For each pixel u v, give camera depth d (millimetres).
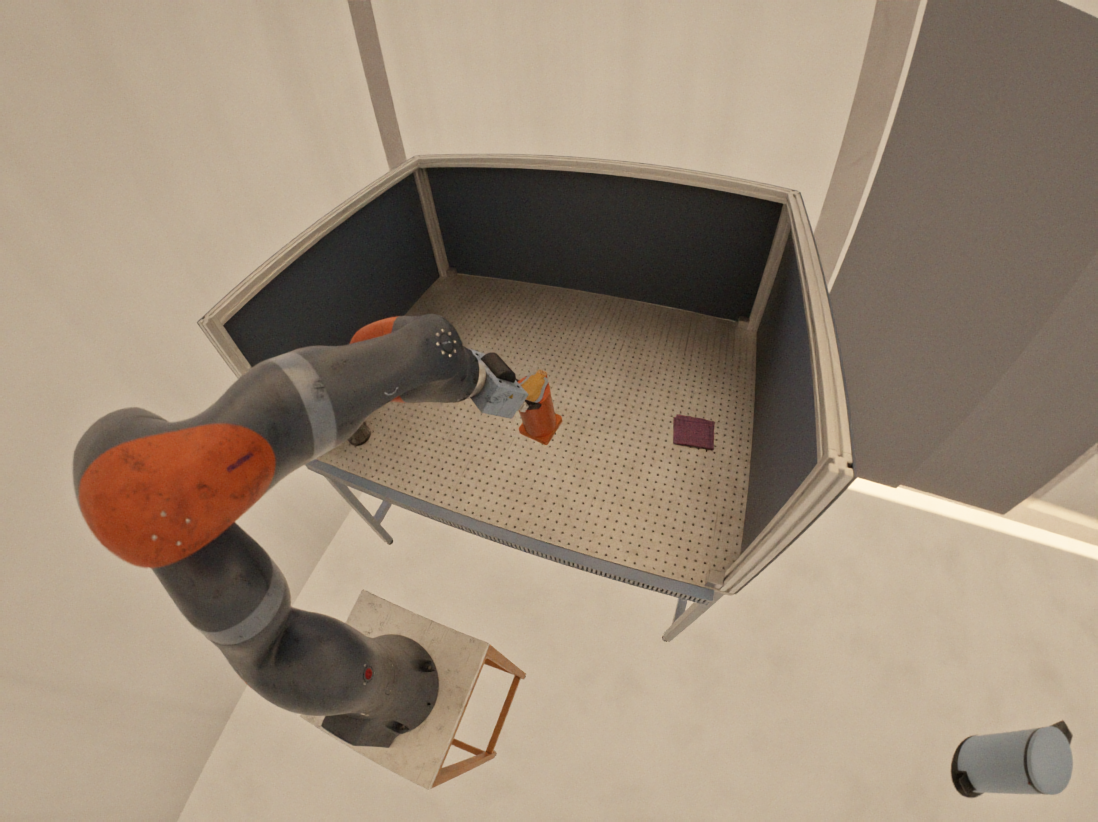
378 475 1245
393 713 727
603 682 1545
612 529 1100
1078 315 872
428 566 1899
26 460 646
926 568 1648
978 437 1453
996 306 1024
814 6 732
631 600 1751
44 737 633
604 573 1046
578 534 1098
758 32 853
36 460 673
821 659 1489
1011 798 891
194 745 1219
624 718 1448
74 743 725
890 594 1607
